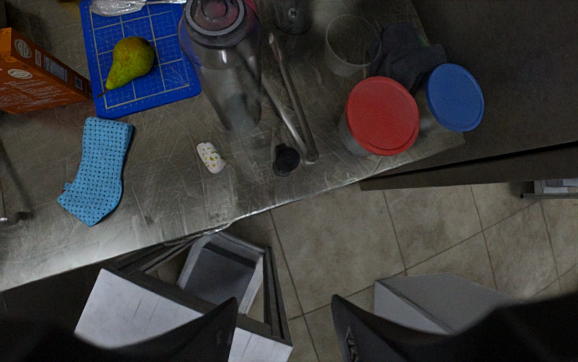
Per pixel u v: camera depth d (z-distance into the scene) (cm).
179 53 36.0
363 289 125.5
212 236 101.2
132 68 30.7
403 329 7.0
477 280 138.3
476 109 36.0
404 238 132.0
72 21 33.8
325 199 126.4
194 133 35.7
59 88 28.4
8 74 23.1
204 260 90.3
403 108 33.5
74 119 32.7
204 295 89.0
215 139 36.1
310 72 39.7
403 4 44.8
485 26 36.7
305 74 39.6
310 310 119.6
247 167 36.6
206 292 89.2
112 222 32.4
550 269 150.3
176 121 35.4
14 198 30.1
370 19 42.9
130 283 34.8
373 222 129.7
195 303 38.6
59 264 30.5
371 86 32.9
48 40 32.9
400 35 41.4
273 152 37.4
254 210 36.1
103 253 31.8
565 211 157.9
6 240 29.4
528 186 152.7
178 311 35.6
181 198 34.5
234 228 117.3
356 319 8.8
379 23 43.2
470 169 49.6
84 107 33.1
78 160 32.3
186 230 34.2
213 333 8.5
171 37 36.0
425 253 133.5
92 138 31.9
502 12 33.3
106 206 31.7
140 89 34.5
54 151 31.7
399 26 41.1
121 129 32.5
